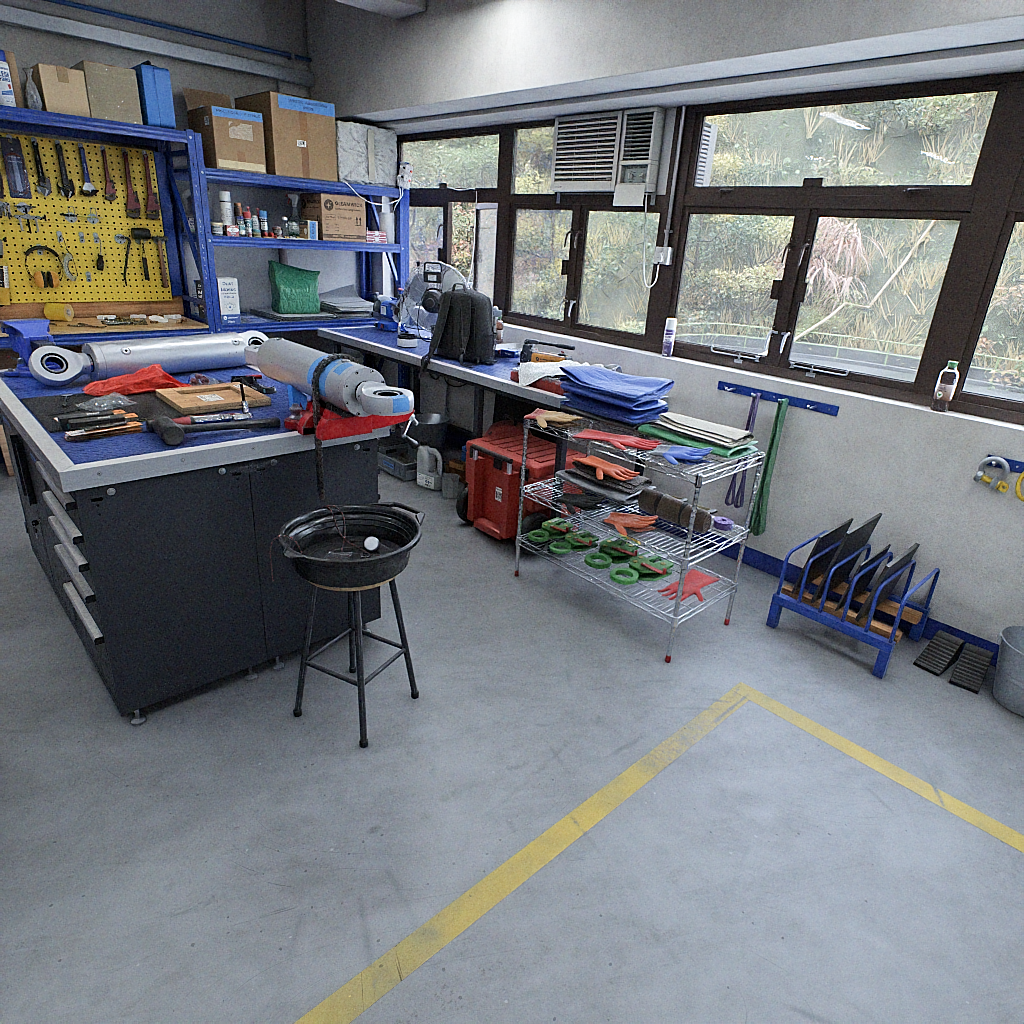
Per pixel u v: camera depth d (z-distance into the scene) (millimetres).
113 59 4002
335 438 2161
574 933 1599
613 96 3286
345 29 4336
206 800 1898
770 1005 1473
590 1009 1443
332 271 5354
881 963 1576
